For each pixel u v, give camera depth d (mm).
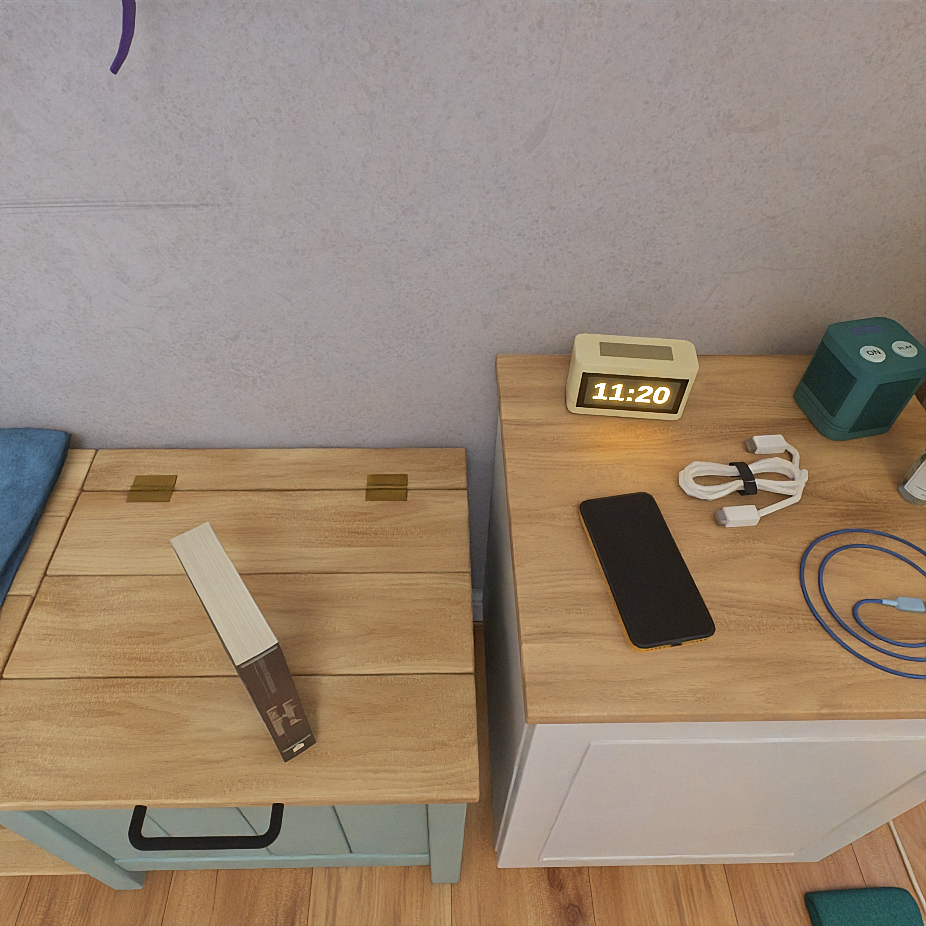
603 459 676
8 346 776
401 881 981
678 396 684
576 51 563
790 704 519
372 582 755
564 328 773
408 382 829
